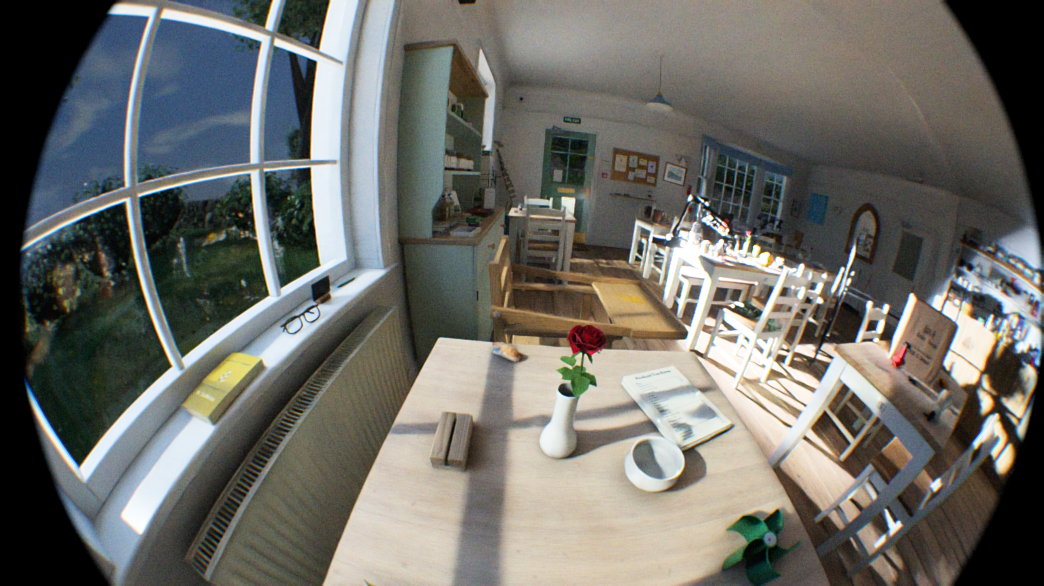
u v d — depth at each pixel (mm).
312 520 400
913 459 252
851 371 675
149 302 211
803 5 570
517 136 4478
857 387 627
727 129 4184
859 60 649
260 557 216
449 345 693
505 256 980
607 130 4403
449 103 1117
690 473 377
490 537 287
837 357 761
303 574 297
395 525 278
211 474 243
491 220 1673
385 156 897
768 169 4720
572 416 396
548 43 2391
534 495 353
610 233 5181
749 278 1850
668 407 505
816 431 1161
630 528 300
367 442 726
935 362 365
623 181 4758
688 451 421
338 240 921
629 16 1601
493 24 1963
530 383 589
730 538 254
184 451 192
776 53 1311
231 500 239
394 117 931
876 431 826
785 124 2827
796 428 919
